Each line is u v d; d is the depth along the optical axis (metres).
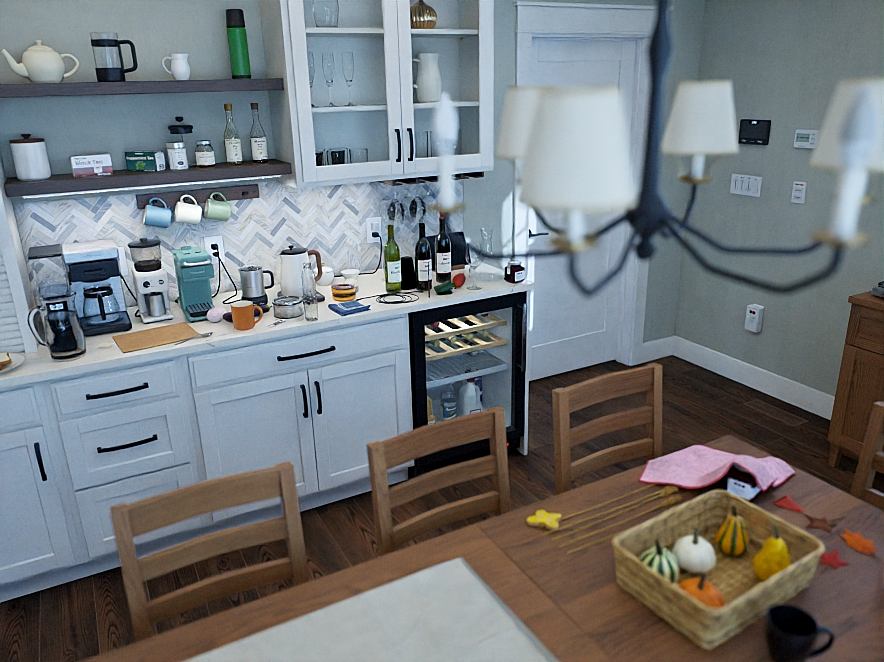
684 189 4.441
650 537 1.570
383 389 3.064
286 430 2.896
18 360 2.438
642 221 1.012
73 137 2.777
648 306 4.586
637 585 1.460
